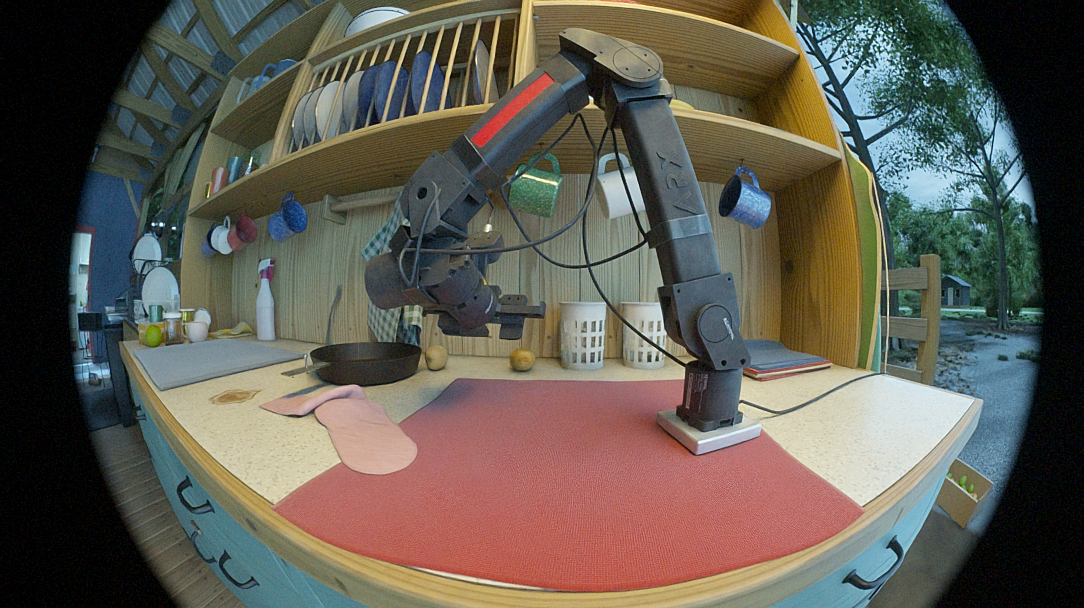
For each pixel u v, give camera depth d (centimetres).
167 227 98.2
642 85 24.3
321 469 17.1
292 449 18.3
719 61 53.0
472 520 15.4
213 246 54.5
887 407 20.6
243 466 12.7
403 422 29.4
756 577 8.4
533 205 50.7
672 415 29.4
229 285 72.1
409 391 40.6
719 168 58.0
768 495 15.0
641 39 51.1
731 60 51.3
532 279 69.0
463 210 30.2
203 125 94.1
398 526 13.4
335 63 48.3
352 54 47.5
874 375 32.8
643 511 16.3
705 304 24.5
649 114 25.3
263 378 34.0
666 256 26.5
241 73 48.1
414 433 27.1
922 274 88.5
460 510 16.3
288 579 12.5
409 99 61.5
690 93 67.1
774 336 66.8
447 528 14.2
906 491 7.5
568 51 25.9
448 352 69.8
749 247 67.0
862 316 39.1
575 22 47.4
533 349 69.1
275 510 10.3
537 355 69.1
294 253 71.7
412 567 10.4
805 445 20.1
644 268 68.1
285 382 34.9
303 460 17.4
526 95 26.5
